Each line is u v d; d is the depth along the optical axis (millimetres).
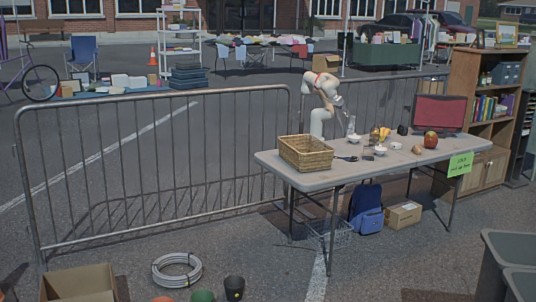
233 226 3438
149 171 4456
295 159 2593
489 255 1605
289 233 3189
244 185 4206
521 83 3952
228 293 2540
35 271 2749
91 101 2643
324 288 2722
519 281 1434
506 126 4151
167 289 2654
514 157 4305
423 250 3178
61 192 3897
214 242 3200
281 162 2732
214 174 4442
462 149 3109
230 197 3941
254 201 3880
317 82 2816
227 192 4040
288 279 2801
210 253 3058
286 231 3392
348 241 3276
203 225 3435
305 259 3028
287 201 3688
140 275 2776
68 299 2163
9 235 3148
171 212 3622
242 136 5703
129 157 4822
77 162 4620
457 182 3308
